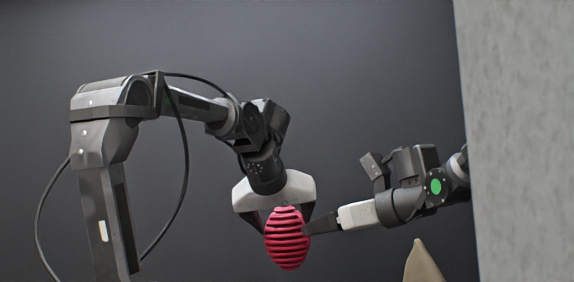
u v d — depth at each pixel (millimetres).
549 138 205
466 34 246
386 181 1450
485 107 237
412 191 1405
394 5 1974
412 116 1962
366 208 1420
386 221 1426
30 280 1791
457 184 1316
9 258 1787
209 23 1897
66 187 1818
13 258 1788
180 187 1859
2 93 1809
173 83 1873
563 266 203
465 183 1312
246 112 1322
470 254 1962
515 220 225
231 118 1292
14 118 1810
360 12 1959
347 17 1953
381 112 1950
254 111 1342
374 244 1924
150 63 1868
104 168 1051
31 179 1806
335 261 1906
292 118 1913
